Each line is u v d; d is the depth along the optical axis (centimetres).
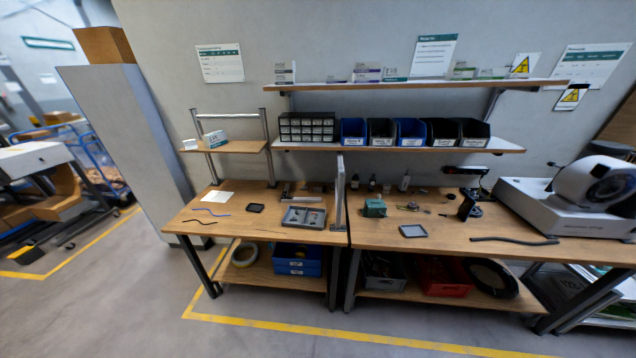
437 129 127.5
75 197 236.1
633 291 116.2
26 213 244.5
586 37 99.4
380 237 108.8
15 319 160.4
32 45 484.9
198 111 144.4
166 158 158.1
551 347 135.1
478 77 98.0
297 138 126.1
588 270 128.3
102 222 265.2
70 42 554.8
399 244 104.1
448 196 138.2
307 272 157.9
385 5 101.8
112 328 152.7
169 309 164.0
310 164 157.1
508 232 109.4
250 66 124.4
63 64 542.5
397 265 156.0
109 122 143.8
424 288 145.7
